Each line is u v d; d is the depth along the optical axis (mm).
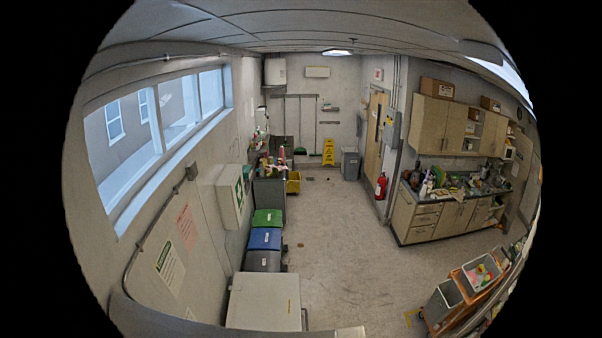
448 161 3115
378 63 3452
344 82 4551
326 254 3141
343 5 537
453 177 3053
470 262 1538
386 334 1930
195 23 611
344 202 4272
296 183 4313
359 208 4096
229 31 983
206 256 1424
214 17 588
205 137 1511
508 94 2482
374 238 3391
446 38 676
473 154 2713
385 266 2872
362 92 4560
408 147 2995
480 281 1420
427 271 2681
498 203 3079
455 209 2810
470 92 2572
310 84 4560
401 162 3102
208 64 1439
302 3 537
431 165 3142
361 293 2510
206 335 385
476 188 2828
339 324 2135
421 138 2572
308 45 2342
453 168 3182
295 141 5147
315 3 535
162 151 1075
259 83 3967
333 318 2215
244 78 2697
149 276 716
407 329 1930
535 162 2515
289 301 1589
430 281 2513
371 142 4184
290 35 1405
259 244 2456
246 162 2965
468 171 3194
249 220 3029
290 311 1505
